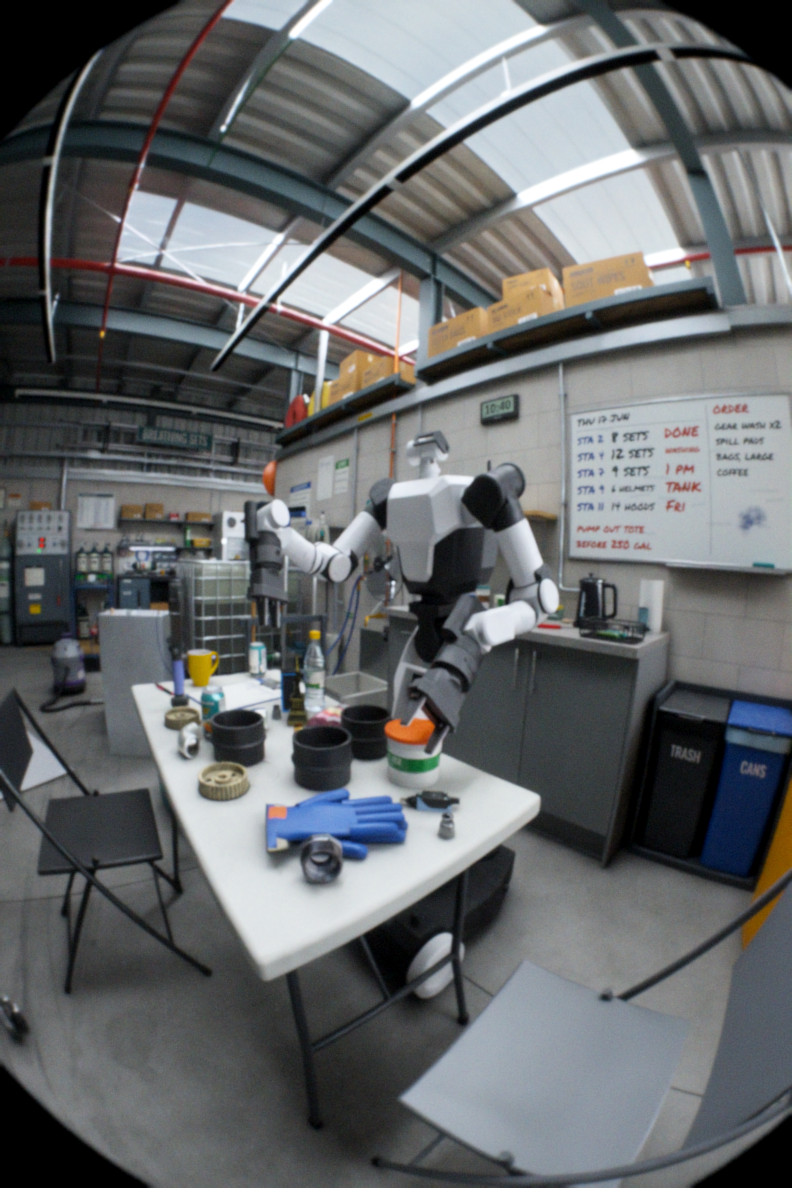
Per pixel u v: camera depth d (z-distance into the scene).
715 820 1.340
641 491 1.923
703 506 1.690
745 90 0.651
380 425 3.469
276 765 0.846
